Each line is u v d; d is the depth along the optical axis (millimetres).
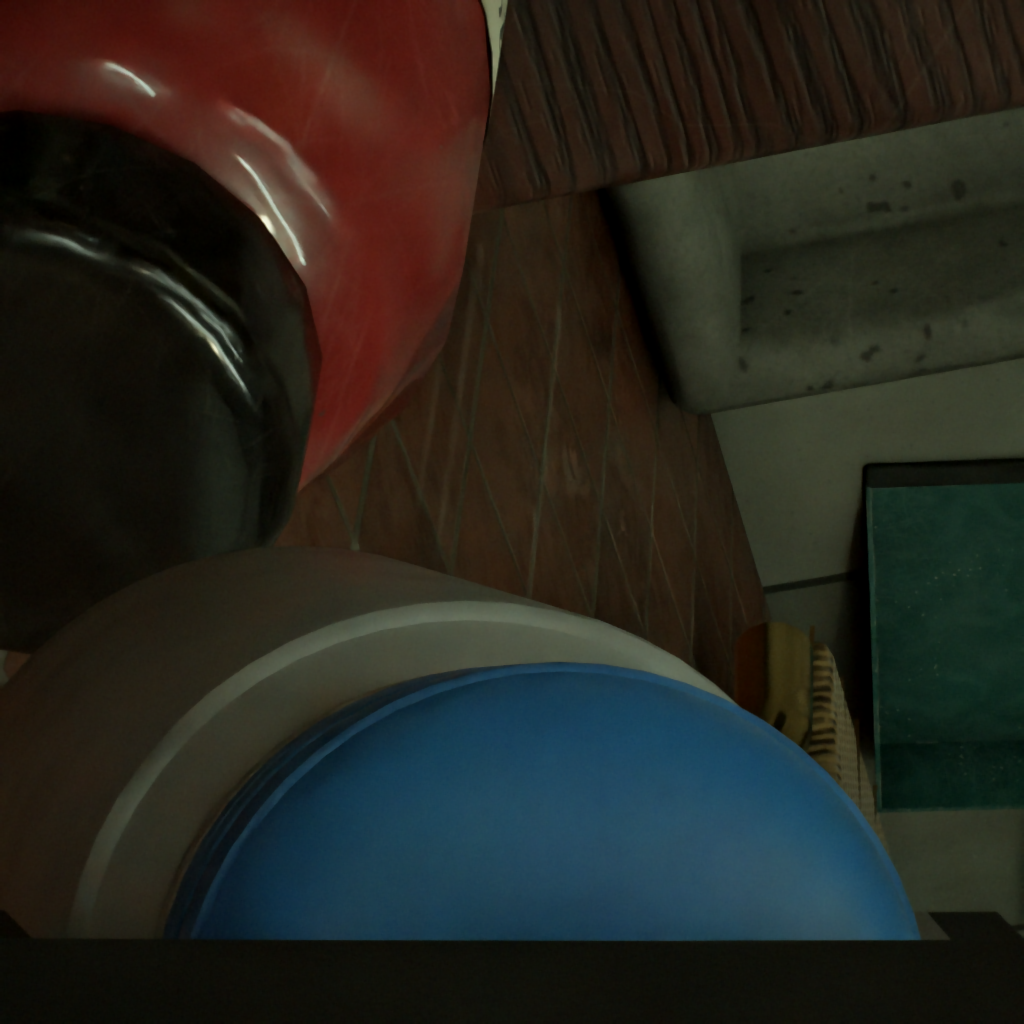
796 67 507
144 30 339
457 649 166
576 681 143
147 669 188
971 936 157
